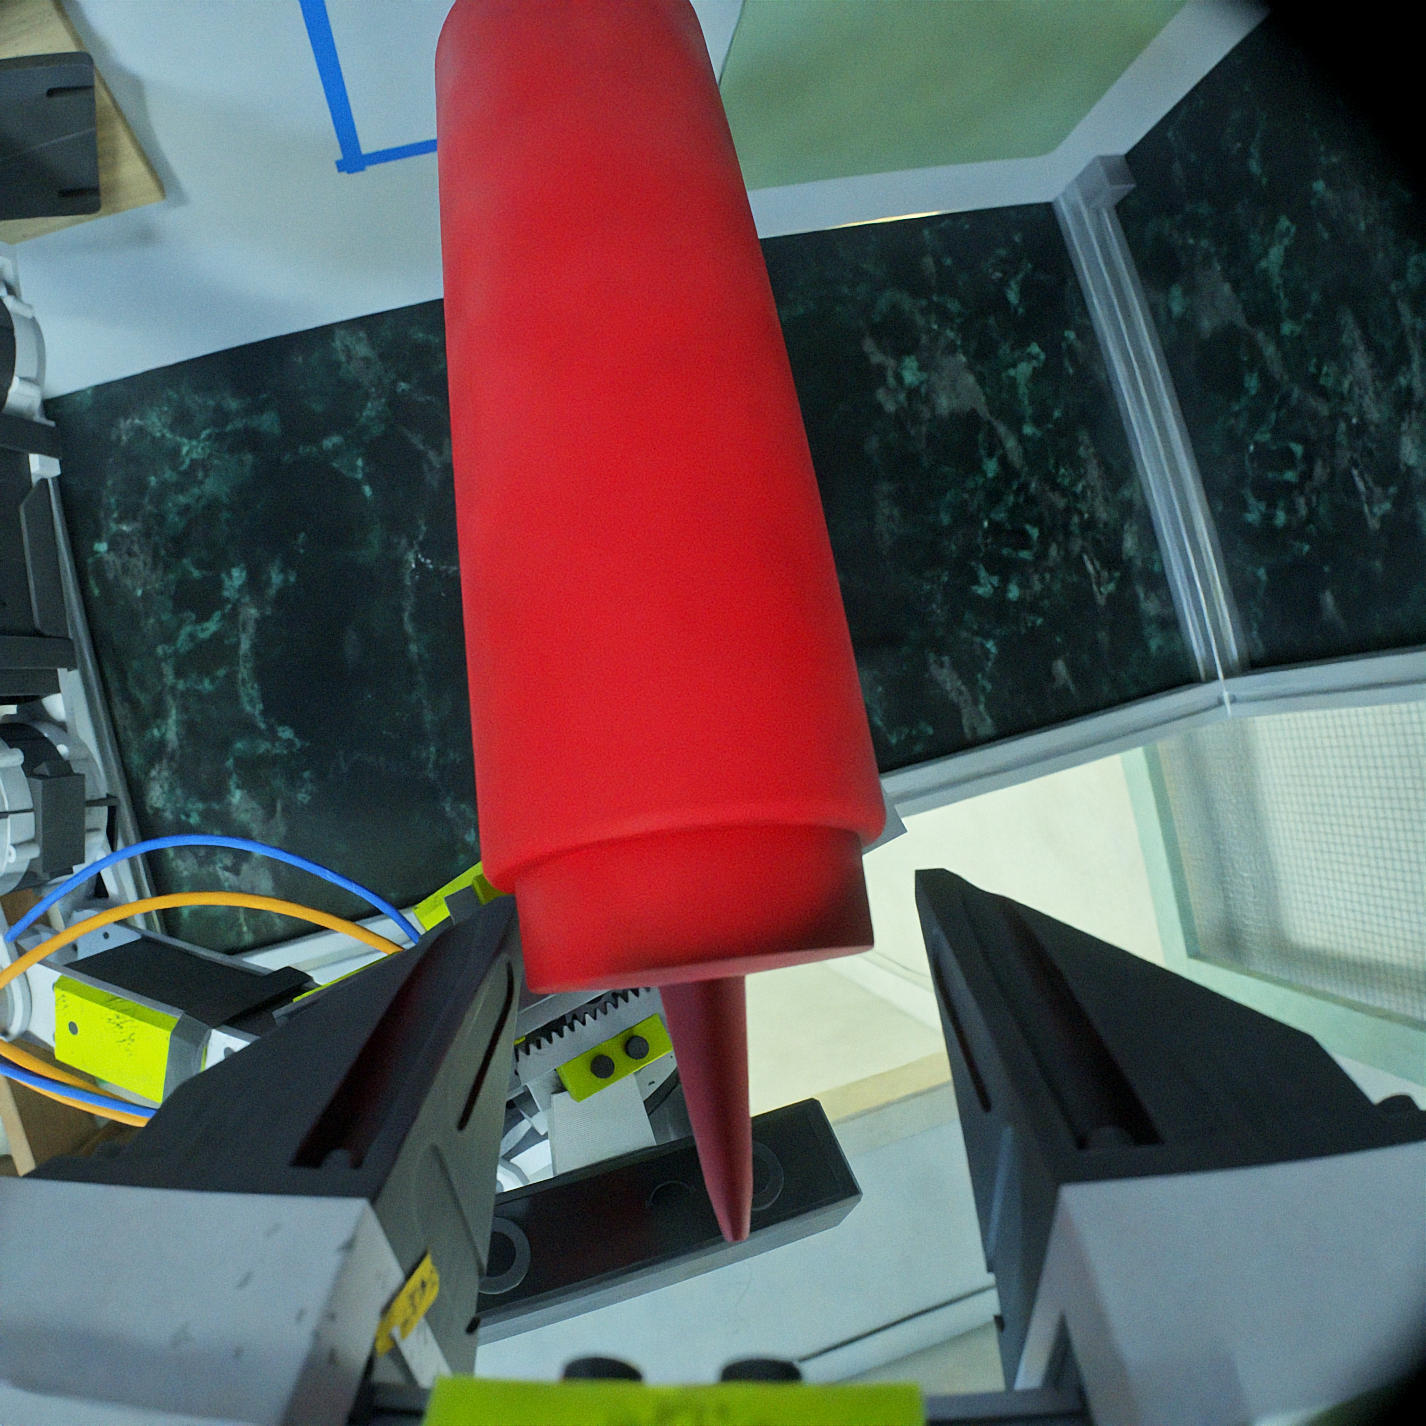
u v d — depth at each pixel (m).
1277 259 0.647
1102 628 0.835
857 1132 1.514
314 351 0.752
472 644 0.116
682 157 0.122
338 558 0.753
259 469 0.746
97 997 0.351
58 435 0.422
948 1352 1.503
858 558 0.807
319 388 0.752
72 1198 0.077
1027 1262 0.076
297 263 0.654
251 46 0.436
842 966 3.938
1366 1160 0.061
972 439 0.821
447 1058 0.096
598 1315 1.466
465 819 0.764
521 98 0.125
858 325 0.809
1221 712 0.807
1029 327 0.830
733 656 0.098
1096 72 0.620
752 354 0.115
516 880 0.112
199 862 0.738
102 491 0.730
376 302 0.742
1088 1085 0.084
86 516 0.728
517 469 0.110
